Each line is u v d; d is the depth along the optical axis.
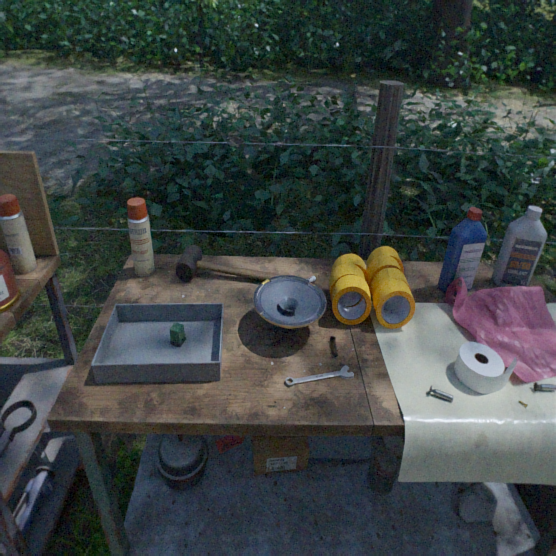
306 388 0.913
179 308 1.058
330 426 0.840
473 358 0.935
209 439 1.470
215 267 1.232
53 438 1.611
